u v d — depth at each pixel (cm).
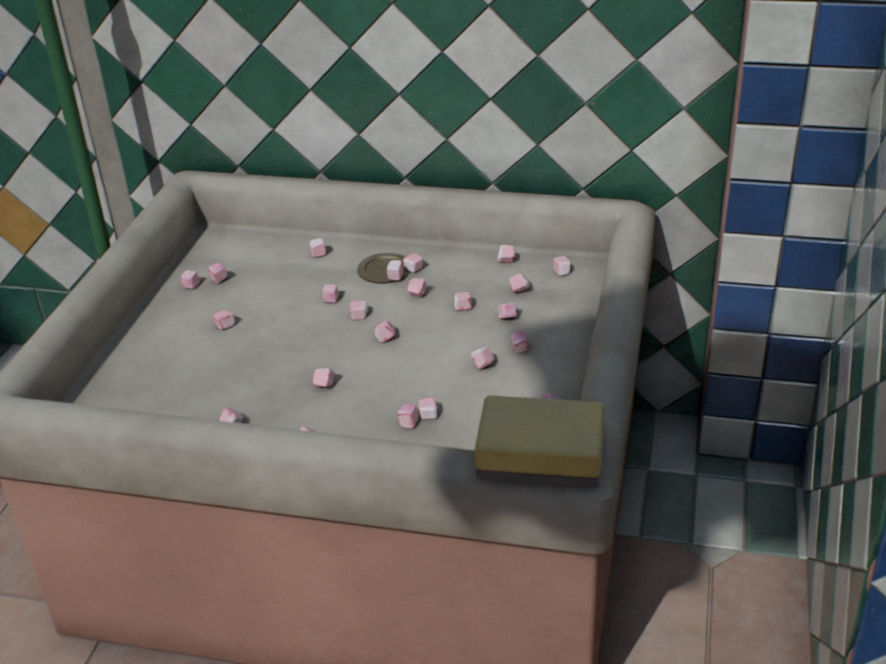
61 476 97.4
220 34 121.1
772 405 124.9
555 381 104.3
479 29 114.4
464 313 113.9
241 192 127.5
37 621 115.4
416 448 89.3
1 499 130.5
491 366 106.6
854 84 102.3
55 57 116.2
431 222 123.9
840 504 98.1
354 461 89.3
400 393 103.9
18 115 133.0
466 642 100.0
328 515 92.8
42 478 98.1
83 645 112.6
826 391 114.0
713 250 123.2
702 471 129.1
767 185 109.8
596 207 119.6
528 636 97.7
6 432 95.6
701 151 116.8
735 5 107.4
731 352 122.0
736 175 109.9
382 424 100.4
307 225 127.8
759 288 116.7
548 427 85.4
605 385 94.7
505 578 94.0
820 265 113.6
